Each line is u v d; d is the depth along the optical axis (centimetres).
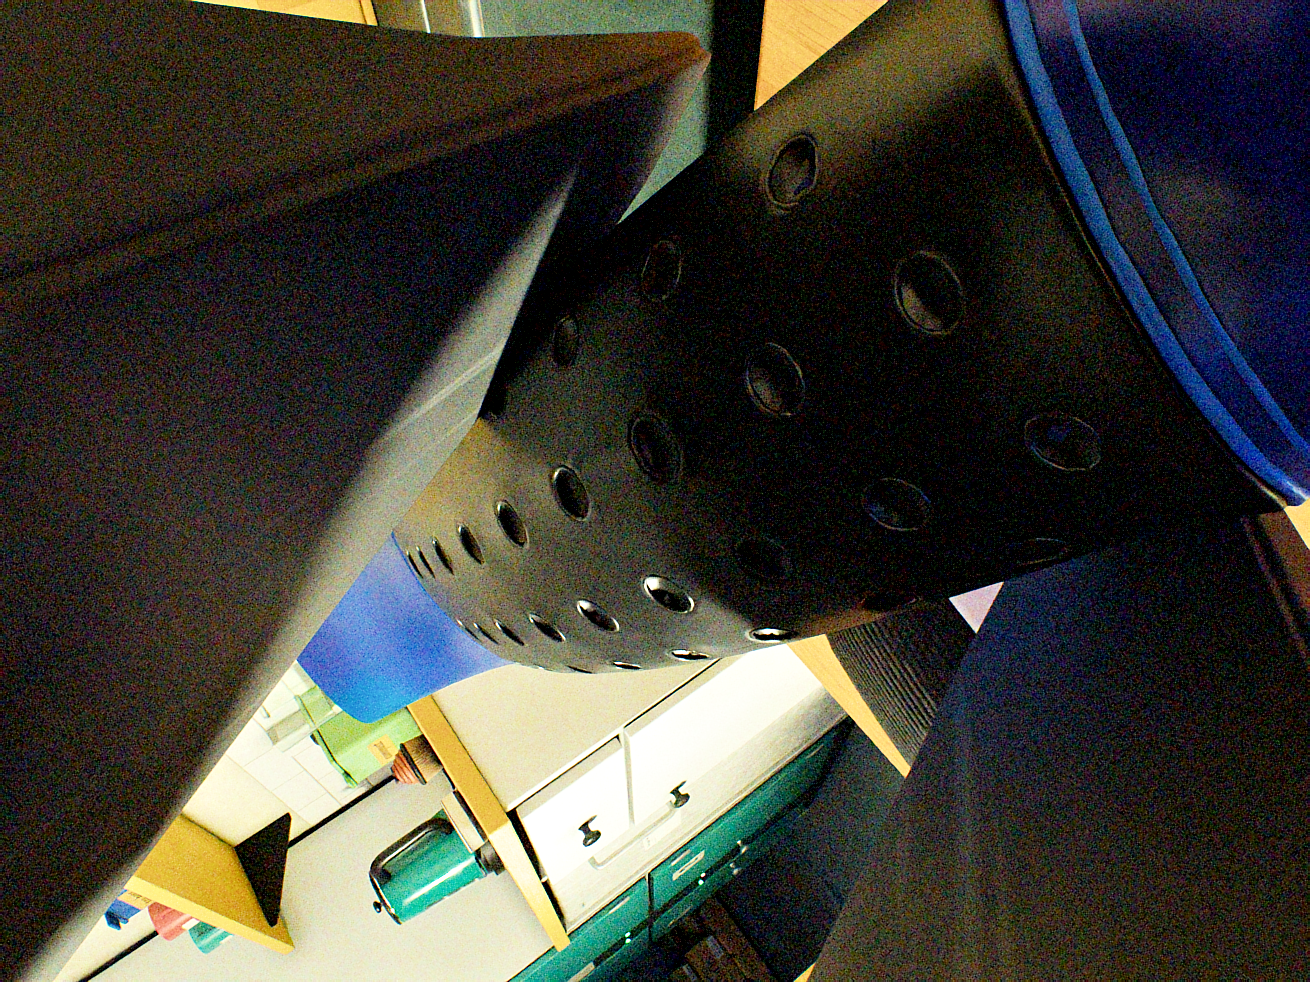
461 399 6.2
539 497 6.5
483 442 7.0
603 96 5.0
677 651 7.2
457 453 7.4
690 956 493.2
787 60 23.6
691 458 5.3
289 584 5.3
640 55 5.7
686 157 33.1
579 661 8.3
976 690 6.8
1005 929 5.1
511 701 113.9
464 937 184.2
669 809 153.2
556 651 8.3
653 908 220.2
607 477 5.9
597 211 6.4
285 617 5.7
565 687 115.0
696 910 511.4
